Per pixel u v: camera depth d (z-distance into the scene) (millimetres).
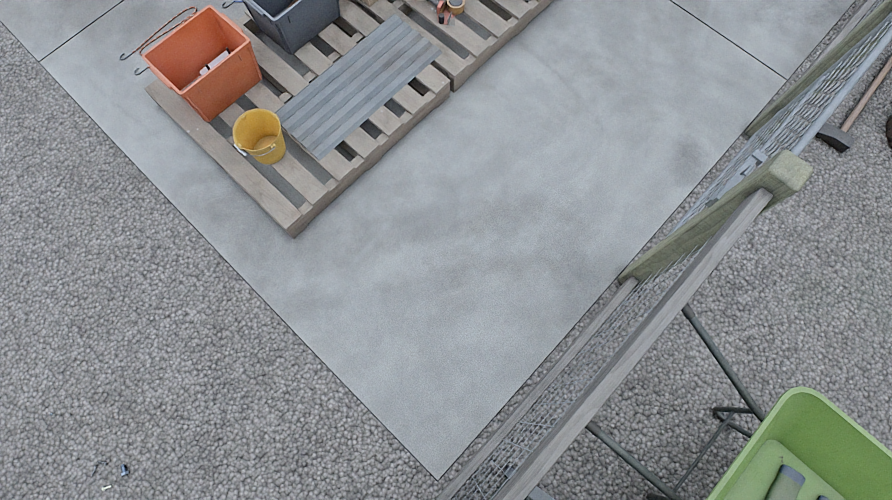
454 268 2528
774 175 1351
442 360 2393
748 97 2809
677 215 2602
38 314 2478
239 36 2462
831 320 2431
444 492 2073
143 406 2343
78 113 2821
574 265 2526
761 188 1402
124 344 2430
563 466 2249
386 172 2689
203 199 2653
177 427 2314
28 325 2462
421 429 2301
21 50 2956
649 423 2300
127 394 2360
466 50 2760
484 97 2822
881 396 2322
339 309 2471
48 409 2342
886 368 2360
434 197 2644
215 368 2392
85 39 2972
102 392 2363
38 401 2353
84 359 2410
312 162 2712
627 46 2917
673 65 2876
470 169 2690
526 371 2374
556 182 2663
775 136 2024
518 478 1194
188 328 2451
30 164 2728
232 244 2577
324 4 2639
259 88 2679
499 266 2529
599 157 2704
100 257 2564
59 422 2324
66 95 2858
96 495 2229
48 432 2311
